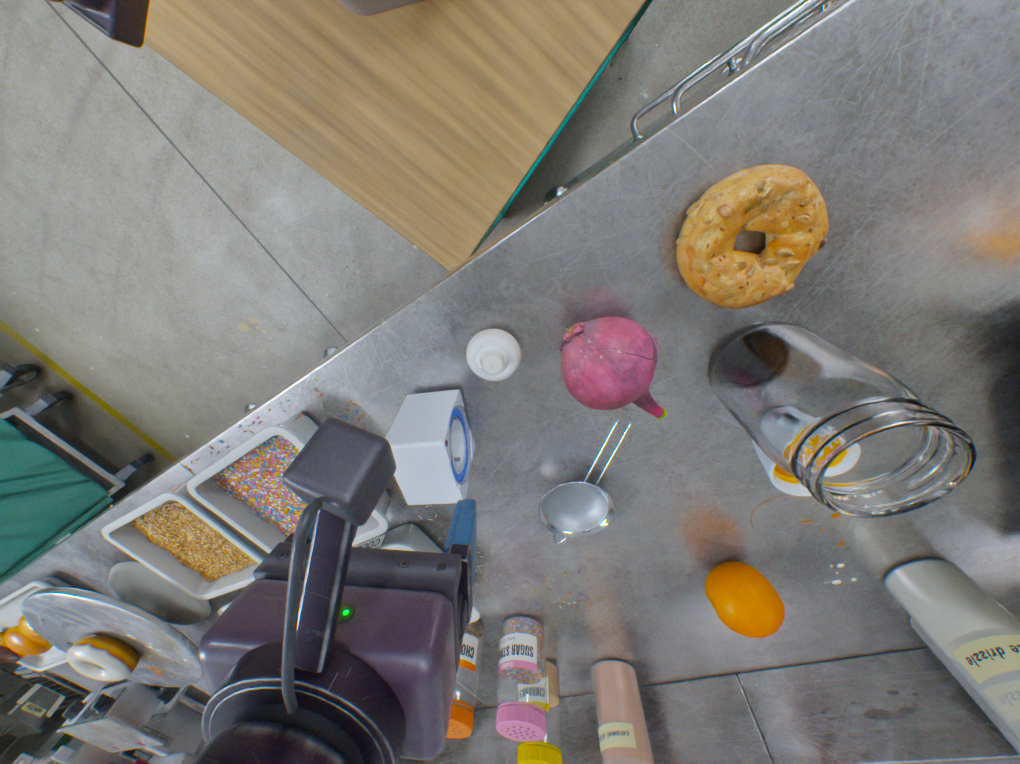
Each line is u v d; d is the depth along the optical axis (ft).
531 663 1.533
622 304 0.949
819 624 1.489
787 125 0.735
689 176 0.796
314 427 1.246
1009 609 1.321
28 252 4.423
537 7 1.119
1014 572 1.234
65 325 4.899
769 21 1.363
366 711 0.375
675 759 1.630
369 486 0.348
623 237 0.871
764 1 2.682
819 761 1.408
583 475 1.249
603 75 2.992
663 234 0.858
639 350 0.800
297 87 1.292
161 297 4.512
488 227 1.444
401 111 1.290
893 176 0.755
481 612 1.742
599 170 0.830
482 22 1.150
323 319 4.396
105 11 0.785
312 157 1.396
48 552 1.959
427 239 1.494
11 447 4.765
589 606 1.604
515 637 1.620
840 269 0.850
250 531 1.418
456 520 0.674
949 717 1.323
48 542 4.666
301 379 1.192
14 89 3.562
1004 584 1.266
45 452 4.972
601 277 0.922
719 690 1.722
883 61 0.674
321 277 4.137
